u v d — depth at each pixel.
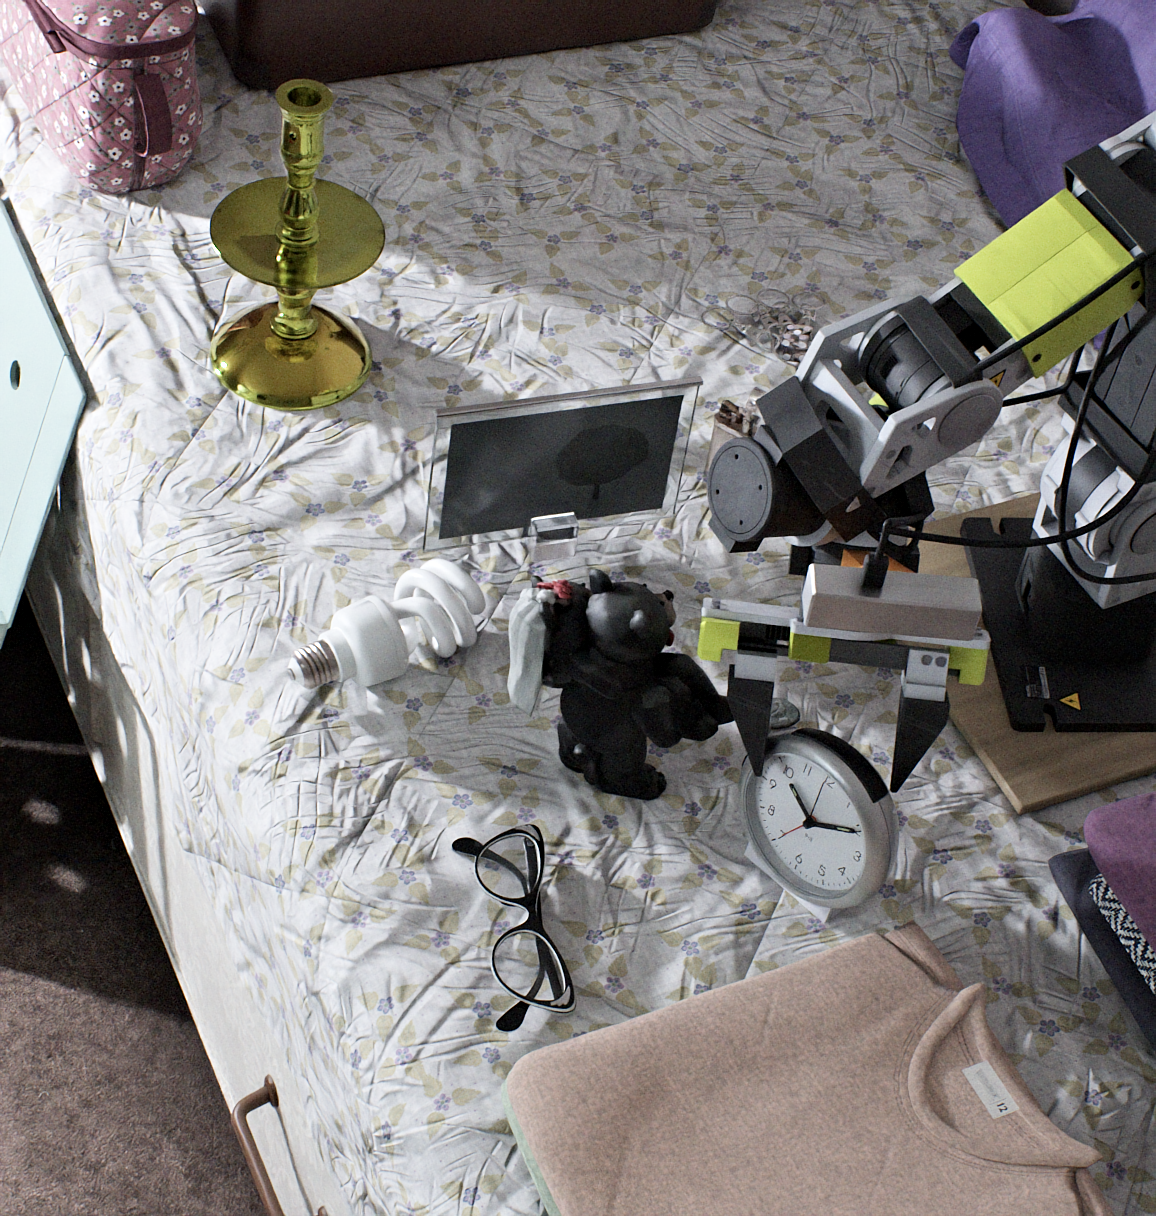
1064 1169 1.490
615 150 2.108
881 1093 1.510
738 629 1.564
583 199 2.064
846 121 2.165
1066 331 1.495
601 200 2.066
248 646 1.725
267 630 1.733
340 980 1.582
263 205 1.845
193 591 1.762
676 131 2.132
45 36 1.905
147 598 1.800
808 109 2.170
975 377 1.478
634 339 1.961
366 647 1.674
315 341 1.879
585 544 1.815
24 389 1.962
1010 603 1.795
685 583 1.801
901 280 2.040
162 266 1.956
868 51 2.235
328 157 2.062
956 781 1.710
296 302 1.856
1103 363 1.642
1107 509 1.661
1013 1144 1.499
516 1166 1.488
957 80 2.220
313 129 1.753
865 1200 1.461
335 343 1.886
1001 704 1.745
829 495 1.491
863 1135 1.490
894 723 1.737
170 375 1.880
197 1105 2.137
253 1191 2.091
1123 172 1.498
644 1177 1.454
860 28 2.257
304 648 1.682
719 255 2.037
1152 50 2.108
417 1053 1.536
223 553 1.776
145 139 1.958
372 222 1.843
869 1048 1.527
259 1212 2.080
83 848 2.294
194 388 1.875
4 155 2.035
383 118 2.101
